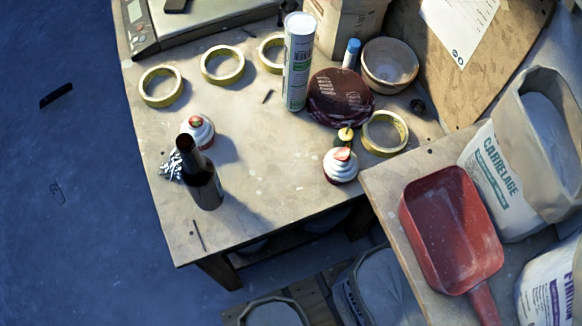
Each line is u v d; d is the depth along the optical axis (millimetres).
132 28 822
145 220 1486
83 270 1386
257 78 805
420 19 683
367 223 1215
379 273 931
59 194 1493
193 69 811
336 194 707
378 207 510
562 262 336
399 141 755
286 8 868
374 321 852
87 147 1609
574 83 371
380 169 532
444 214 504
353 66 792
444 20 614
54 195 1489
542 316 365
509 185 411
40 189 1517
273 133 753
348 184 715
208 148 737
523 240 491
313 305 1241
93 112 1683
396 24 771
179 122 758
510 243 490
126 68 813
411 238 471
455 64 638
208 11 803
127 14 845
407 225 468
